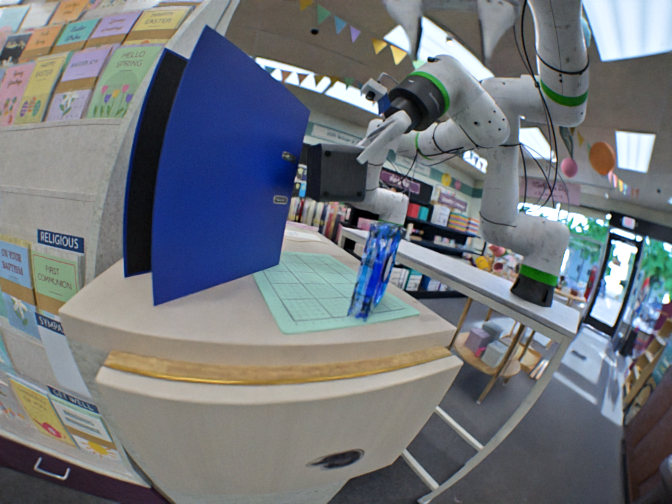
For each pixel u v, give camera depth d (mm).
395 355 249
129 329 142
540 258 468
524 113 356
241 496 266
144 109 174
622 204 1972
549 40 143
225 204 247
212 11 316
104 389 100
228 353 178
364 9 1327
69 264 193
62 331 180
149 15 229
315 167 337
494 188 528
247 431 153
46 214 192
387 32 1572
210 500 247
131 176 190
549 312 407
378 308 311
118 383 107
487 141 364
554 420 762
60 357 174
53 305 180
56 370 167
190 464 145
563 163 2058
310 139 4337
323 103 3810
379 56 2048
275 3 1341
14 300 129
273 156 304
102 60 207
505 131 334
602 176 1921
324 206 4602
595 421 535
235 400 143
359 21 1515
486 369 1139
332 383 187
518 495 344
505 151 454
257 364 191
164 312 185
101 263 226
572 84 179
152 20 239
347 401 181
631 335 1215
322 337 220
